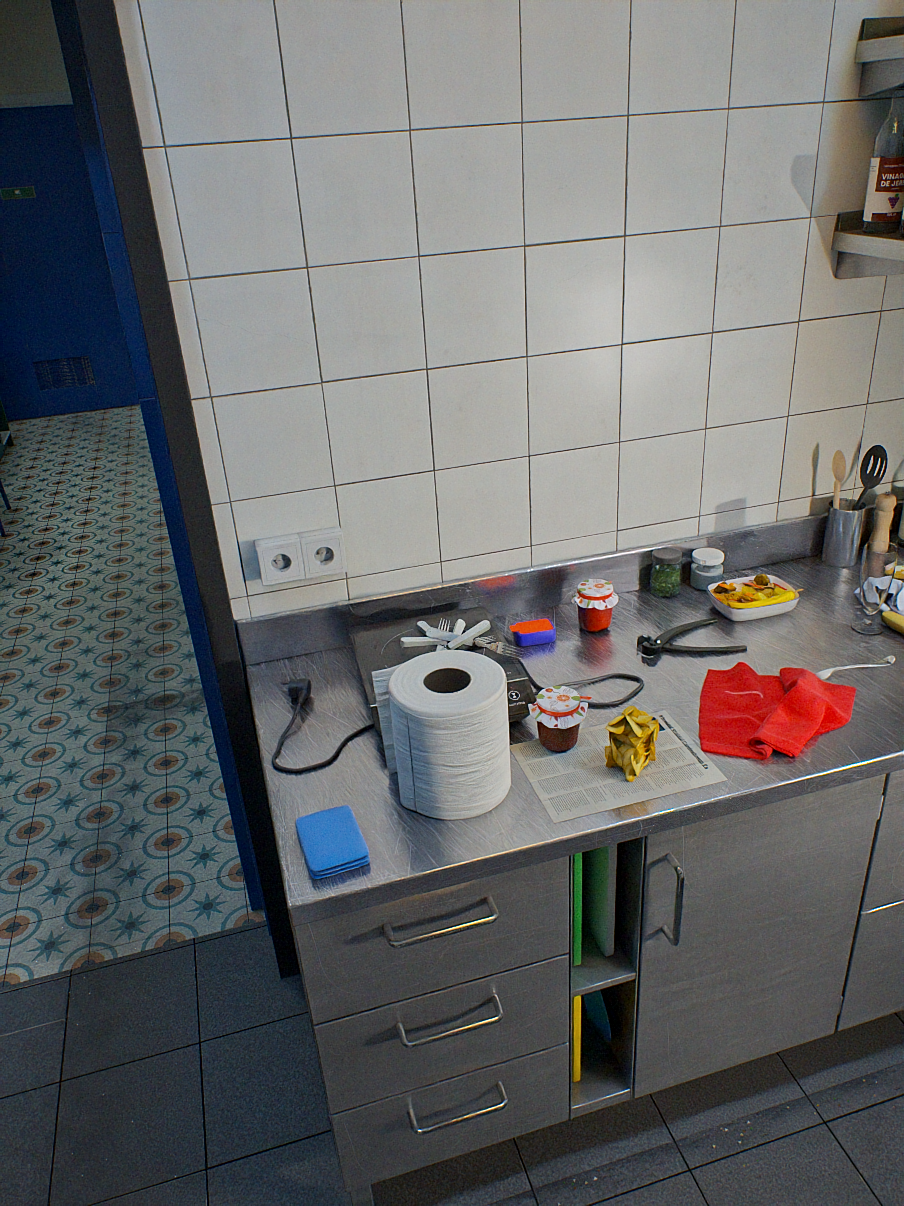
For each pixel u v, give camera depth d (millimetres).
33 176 6337
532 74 1558
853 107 1741
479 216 1635
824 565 2120
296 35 1438
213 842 2673
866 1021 1851
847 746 1524
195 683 3461
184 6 1382
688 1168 1774
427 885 1335
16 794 2928
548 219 1671
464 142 1575
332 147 1521
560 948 1494
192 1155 1853
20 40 5993
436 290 1670
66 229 6530
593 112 1613
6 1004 2208
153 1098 1969
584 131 1622
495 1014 1520
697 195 1730
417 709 1342
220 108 1452
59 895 2520
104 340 6913
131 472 5731
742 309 1858
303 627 1869
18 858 2662
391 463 1790
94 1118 1936
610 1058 1790
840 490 2129
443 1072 1548
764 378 1942
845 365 1984
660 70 1613
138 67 1399
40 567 4510
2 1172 1845
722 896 1553
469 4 1486
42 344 6807
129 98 1366
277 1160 1834
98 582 4314
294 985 2208
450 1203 1741
